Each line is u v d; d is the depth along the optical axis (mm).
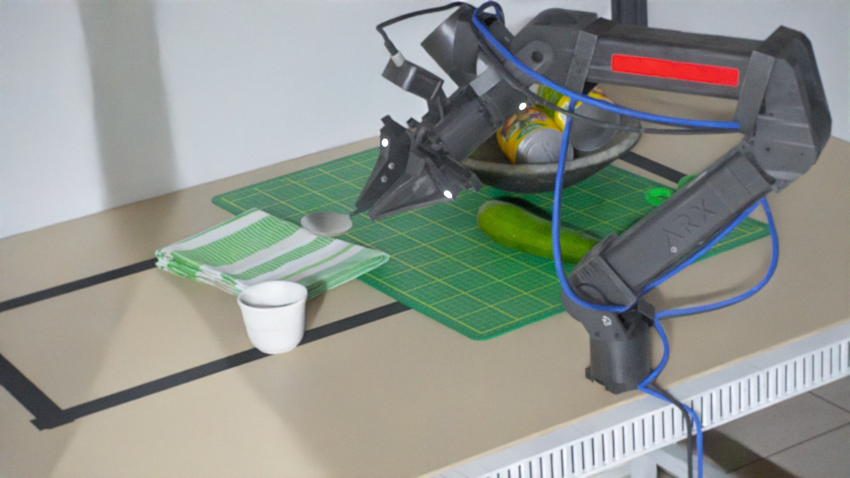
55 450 2023
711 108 2832
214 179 2712
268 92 2717
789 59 1842
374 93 2807
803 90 1854
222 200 2631
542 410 2025
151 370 2178
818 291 2240
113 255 2490
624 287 1998
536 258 2377
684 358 2110
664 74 1902
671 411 2029
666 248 1969
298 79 2735
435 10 1955
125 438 2036
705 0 2849
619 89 2939
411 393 2082
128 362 2201
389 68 1941
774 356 2106
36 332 2293
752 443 3621
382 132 1998
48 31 2522
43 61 2530
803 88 1856
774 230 1992
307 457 1970
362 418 2038
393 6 2782
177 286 2386
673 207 1951
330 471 1941
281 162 2757
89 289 2397
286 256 2412
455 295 2295
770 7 2732
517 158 2547
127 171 2639
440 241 2447
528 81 1944
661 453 3181
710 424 2062
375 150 2765
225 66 2670
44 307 2357
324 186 2651
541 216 2498
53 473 1978
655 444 2032
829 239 2372
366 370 2139
